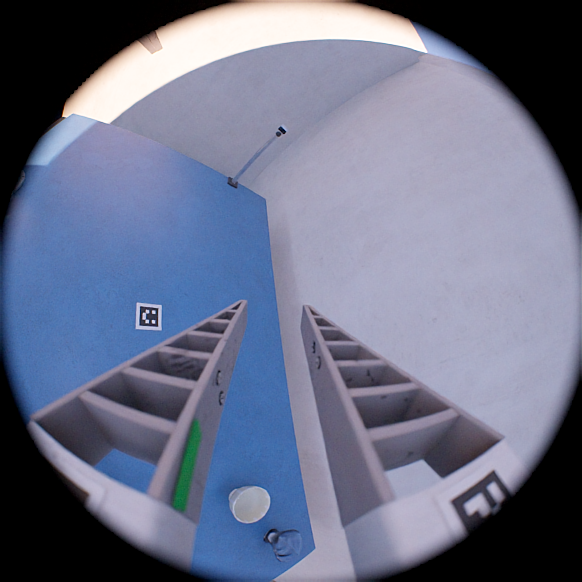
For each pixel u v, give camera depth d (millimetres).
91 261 341
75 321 276
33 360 156
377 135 841
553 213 236
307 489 687
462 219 522
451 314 519
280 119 1226
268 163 1627
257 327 711
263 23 434
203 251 649
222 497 342
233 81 849
